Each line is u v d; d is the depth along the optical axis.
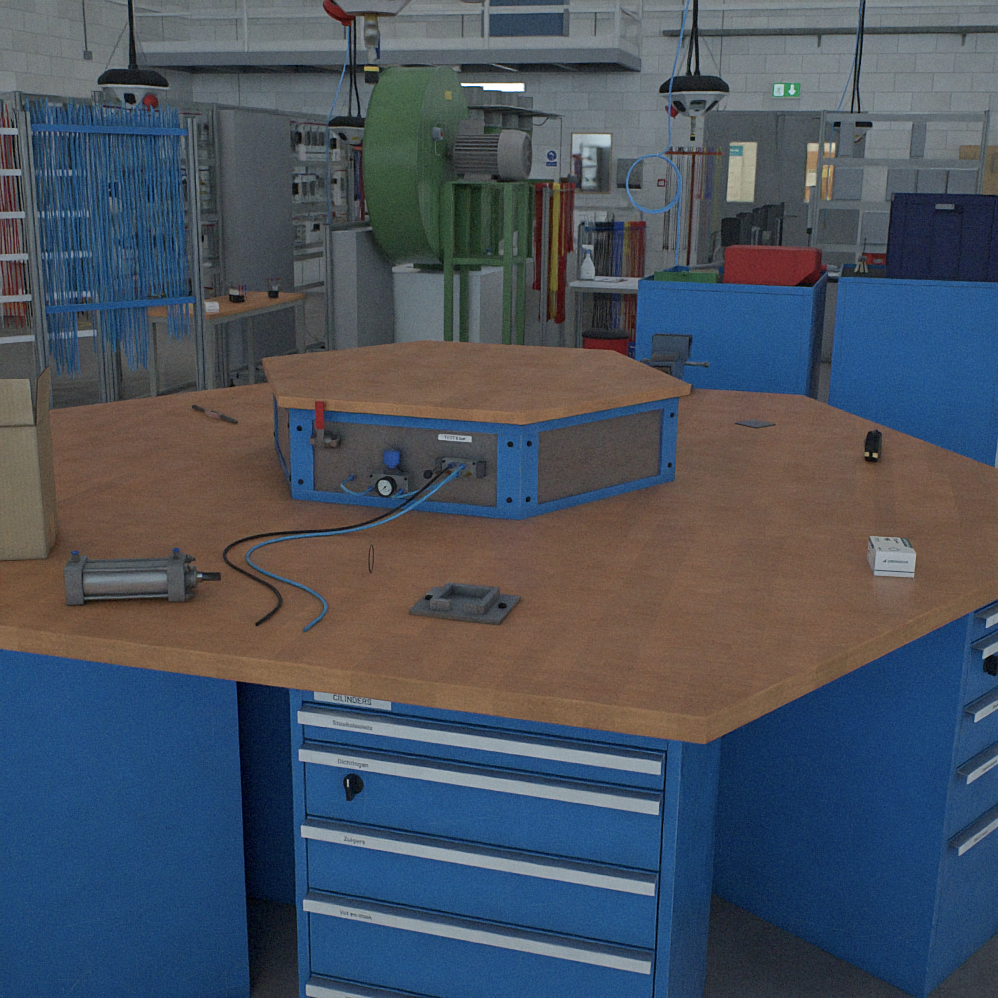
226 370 8.031
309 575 2.161
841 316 4.761
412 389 2.667
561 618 1.975
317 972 1.954
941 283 4.635
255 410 3.581
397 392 2.630
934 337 4.688
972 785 2.403
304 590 2.085
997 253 4.594
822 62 13.790
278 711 2.617
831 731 2.494
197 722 2.259
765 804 2.646
